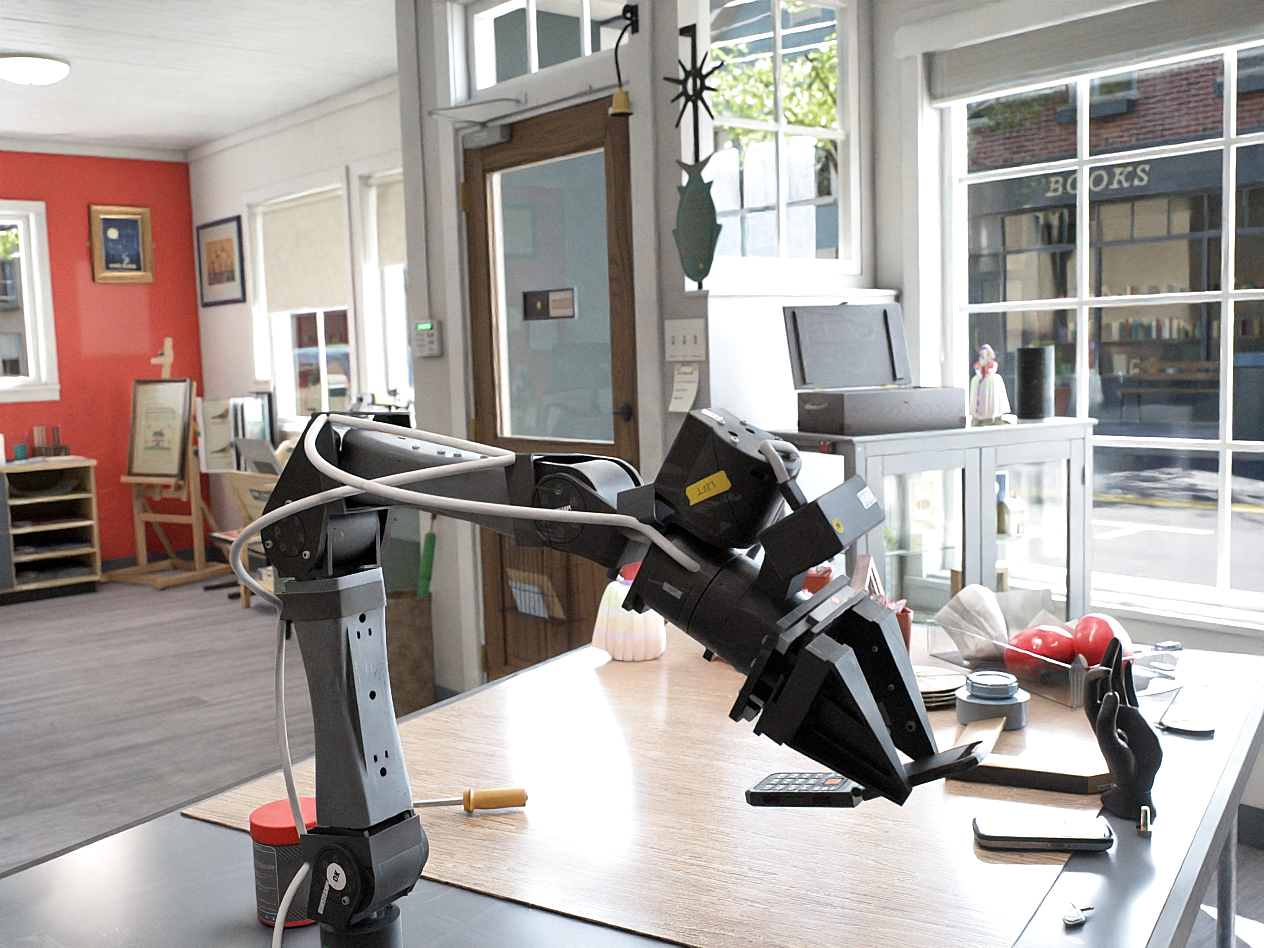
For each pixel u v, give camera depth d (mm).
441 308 4531
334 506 917
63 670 5654
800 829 1310
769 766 1507
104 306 8002
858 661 773
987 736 1524
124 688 5307
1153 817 1318
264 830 1119
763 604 754
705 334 3503
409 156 4605
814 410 3241
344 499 913
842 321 3411
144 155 8093
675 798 1411
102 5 4849
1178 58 3320
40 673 5612
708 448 755
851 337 3413
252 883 1228
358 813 947
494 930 1112
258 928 1131
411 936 1106
